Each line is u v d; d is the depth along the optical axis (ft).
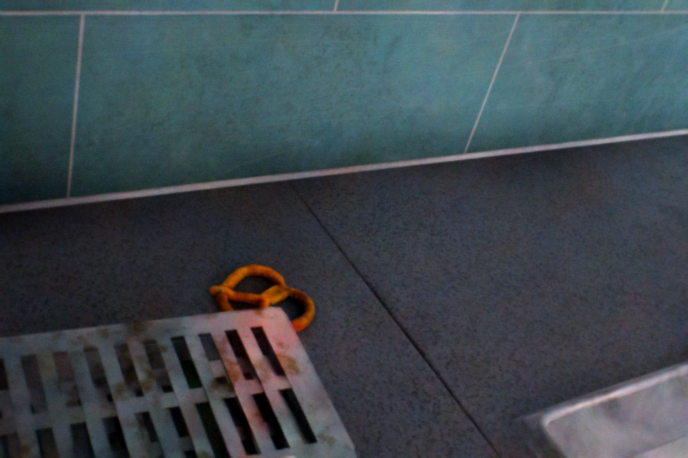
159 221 1.720
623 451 1.511
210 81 1.687
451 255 1.873
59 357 1.314
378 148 2.043
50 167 1.628
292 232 1.798
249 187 1.886
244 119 1.788
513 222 2.038
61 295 1.498
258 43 1.688
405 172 2.094
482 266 1.870
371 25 1.801
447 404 1.522
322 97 1.857
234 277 1.613
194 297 1.576
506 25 2.000
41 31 1.454
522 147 2.319
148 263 1.616
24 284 1.497
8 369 1.209
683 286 2.003
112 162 1.691
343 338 1.588
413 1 1.817
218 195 1.835
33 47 1.465
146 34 1.555
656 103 2.510
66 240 1.610
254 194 1.870
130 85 1.604
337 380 1.502
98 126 1.624
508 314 1.762
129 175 1.731
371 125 1.984
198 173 1.817
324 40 1.764
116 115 1.629
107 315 1.488
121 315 1.496
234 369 1.312
